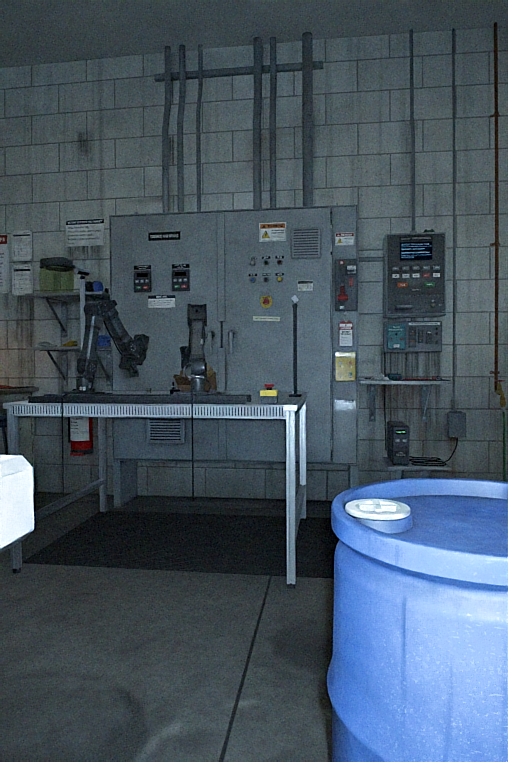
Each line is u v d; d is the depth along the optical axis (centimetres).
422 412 348.9
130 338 256.5
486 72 337.3
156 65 365.0
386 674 55.1
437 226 344.4
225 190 361.6
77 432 362.9
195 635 182.4
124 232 335.1
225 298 328.1
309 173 339.2
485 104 338.1
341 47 348.6
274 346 325.1
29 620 192.9
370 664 56.9
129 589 220.0
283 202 356.8
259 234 324.1
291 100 353.9
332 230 320.8
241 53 357.2
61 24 331.9
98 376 377.5
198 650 172.7
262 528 299.6
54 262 348.3
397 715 54.1
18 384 385.6
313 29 339.9
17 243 381.9
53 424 383.1
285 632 184.1
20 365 385.0
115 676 158.1
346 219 319.5
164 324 333.6
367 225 350.2
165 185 352.6
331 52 349.5
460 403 346.1
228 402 221.0
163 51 363.4
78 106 373.2
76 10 318.6
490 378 343.2
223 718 139.1
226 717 139.5
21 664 164.2
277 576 232.9
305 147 339.0
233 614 197.7
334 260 321.2
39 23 330.4
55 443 383.4
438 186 343.5
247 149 358.8
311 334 322.0
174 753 126.3
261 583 225.6
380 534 55.4
